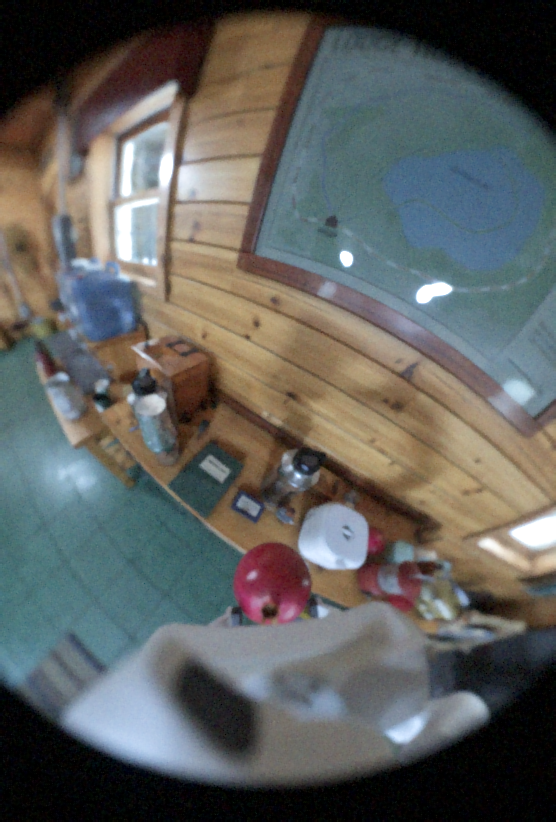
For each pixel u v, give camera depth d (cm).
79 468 93.1
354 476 62.9
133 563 70.0
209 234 40.6
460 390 31.5
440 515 51.7
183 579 73.9
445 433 38.1
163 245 47.2
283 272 37.0
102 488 92.1
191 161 28.2
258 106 15.1
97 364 84.7
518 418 23.7
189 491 44.8
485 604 67.9
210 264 46.2
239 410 74.8
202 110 17.3
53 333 180.1
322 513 41.5
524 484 27.9
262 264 38.0
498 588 50.7
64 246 78.6
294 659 5.4
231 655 5.6
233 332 57.3
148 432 34.6
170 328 72.6
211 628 8.0
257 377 62.2
